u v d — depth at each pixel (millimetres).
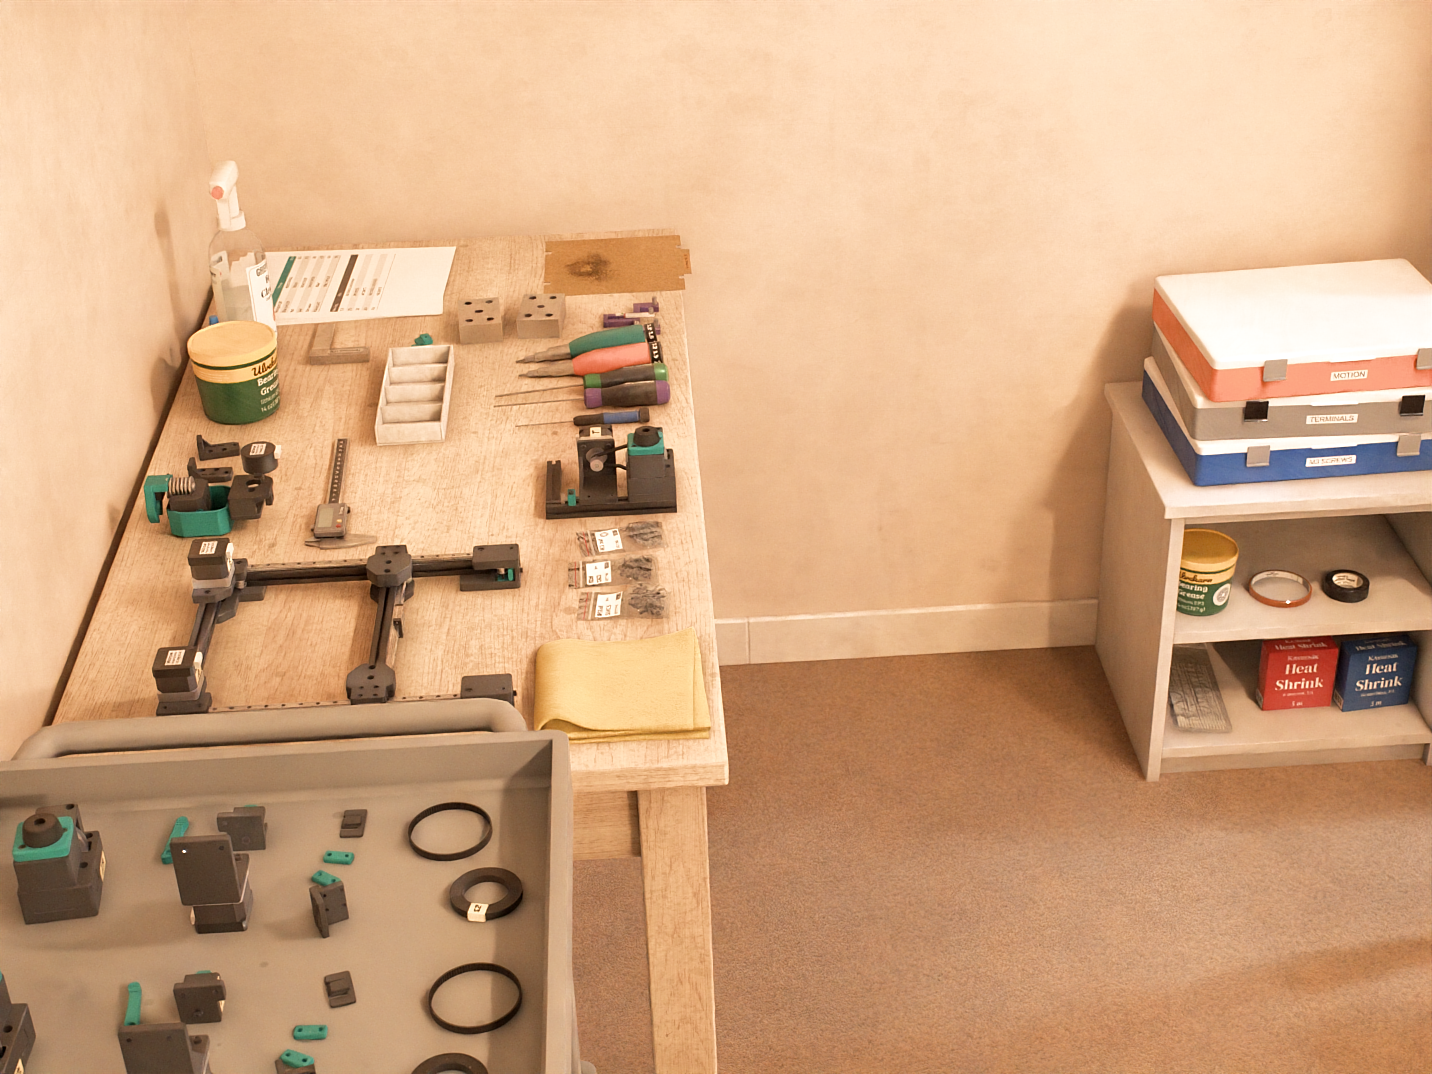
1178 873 2747
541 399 2363
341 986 1360
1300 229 2888
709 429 2995
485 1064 1302
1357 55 2763
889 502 3076
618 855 1862
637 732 1793
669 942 1892
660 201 2812
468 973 1374
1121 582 3004
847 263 2874
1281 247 2900
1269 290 2789
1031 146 2802
